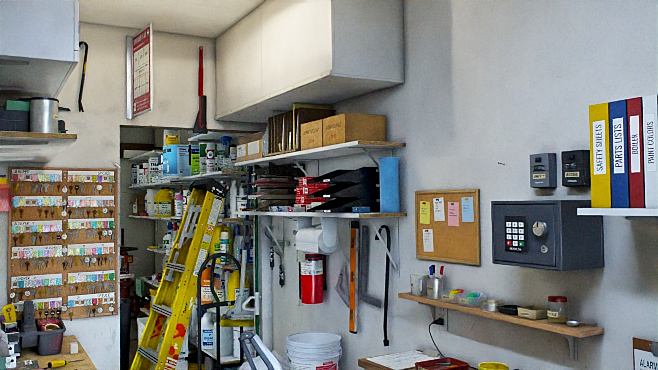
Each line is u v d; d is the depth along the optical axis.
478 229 2.470
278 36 3.254
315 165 3.740
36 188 3.608
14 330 3.321
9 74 2.629
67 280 3.672
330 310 3.568
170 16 3.673
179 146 5.312
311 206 3.274
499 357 2.382
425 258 2.769
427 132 2.780
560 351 2.127
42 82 2.807
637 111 1.617
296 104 3.453
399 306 2.966
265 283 4.292
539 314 2.114
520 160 2.291
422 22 2.816
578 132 2.065
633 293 1.886
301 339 3.495
